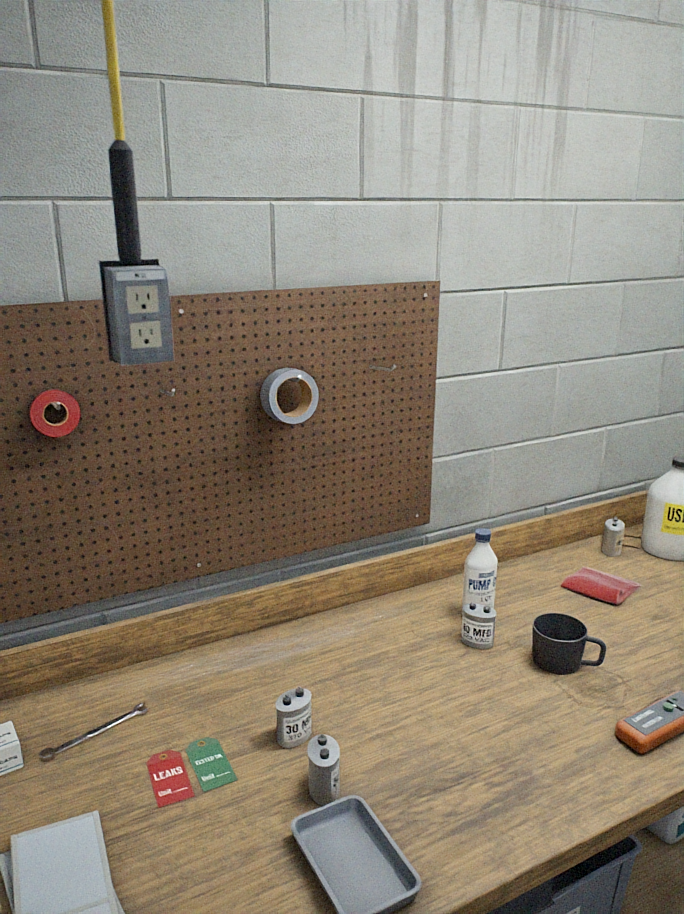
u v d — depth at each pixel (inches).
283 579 67.68
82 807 46.58
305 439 63.22
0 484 52.40
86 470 55.02
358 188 60.03
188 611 61.98
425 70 59.70
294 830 43.44
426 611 68.97
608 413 81.89
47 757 50.28
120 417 55.09
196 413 57.84
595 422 81.32
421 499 71.31
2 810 46.35
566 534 81.98
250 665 60.89
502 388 73.46
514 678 59.27
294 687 58.14
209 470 59.79
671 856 75.75
